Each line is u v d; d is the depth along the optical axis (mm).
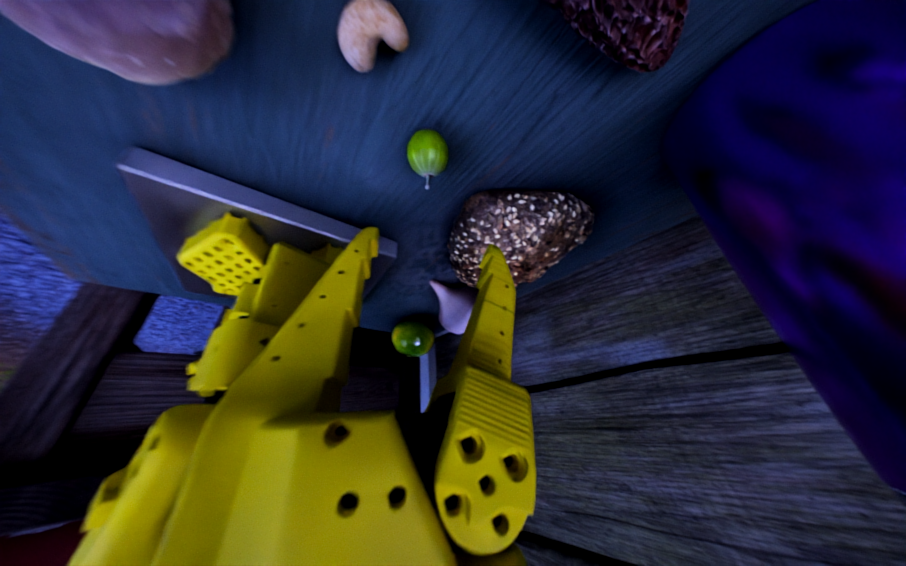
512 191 149
